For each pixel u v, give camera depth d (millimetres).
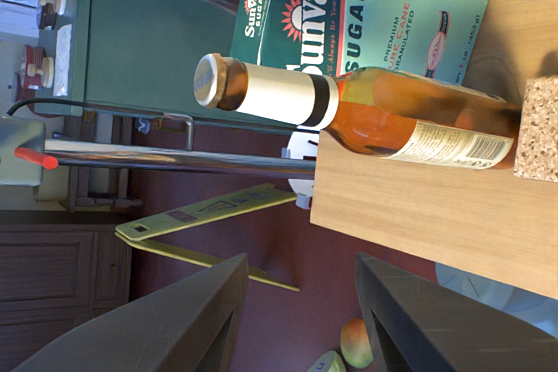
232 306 127
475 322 91
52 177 3142
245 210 1805
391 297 107
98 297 3176
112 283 3206
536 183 356
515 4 373
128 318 95
